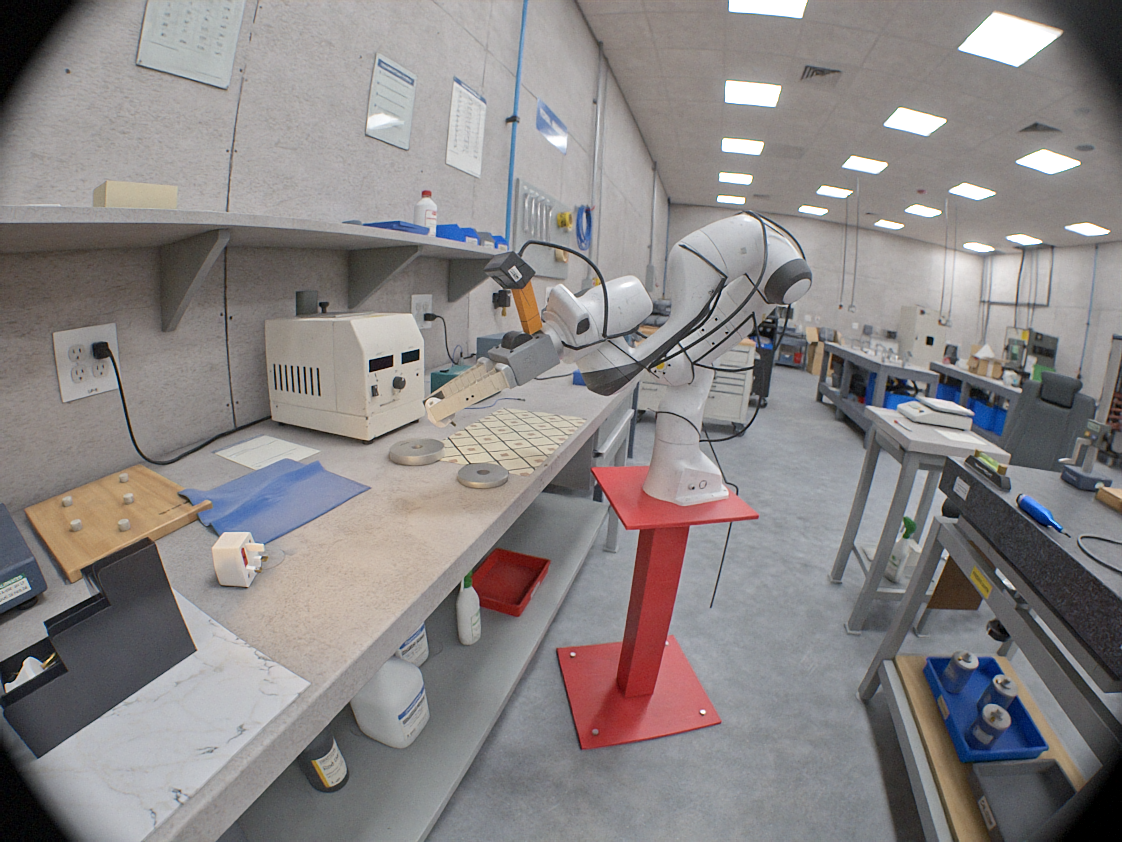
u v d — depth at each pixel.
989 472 0.814
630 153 4.984
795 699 1.257
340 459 0.795
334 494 0.653
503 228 2.192
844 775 0.926
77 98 0.388
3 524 0.296
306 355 0.866
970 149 3.281
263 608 0.386
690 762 1.058
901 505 1.382
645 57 3.324
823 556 2.156
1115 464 3.757
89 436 0.564
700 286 0.732
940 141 3.407
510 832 0.835
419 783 0.757
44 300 0.442
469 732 0.918
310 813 0.621
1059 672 0.426
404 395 0.967
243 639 0.337
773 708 1.232
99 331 0.558
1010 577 0.640
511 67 1.900
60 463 0.505
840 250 9.031
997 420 3.823
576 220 3.182
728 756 1.066
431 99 1.404
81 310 0.516
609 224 4.374
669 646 1.548
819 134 4.345
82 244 0.448
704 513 1.035
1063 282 5.003
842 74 2.837
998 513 0.719
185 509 0.509
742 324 0.905
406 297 1.551
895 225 7.700
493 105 1.834
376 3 0.979
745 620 1.697
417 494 0.686
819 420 5.043
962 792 0.605
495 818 0.872
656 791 0.967
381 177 1.280
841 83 3.000
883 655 1.132
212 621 0.345
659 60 3.347
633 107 4.591
